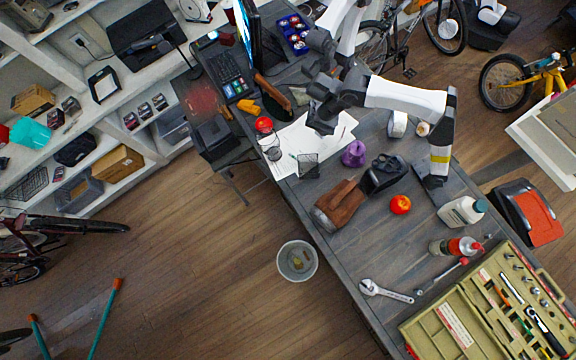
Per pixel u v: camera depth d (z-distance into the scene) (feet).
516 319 2.120
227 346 4.935
